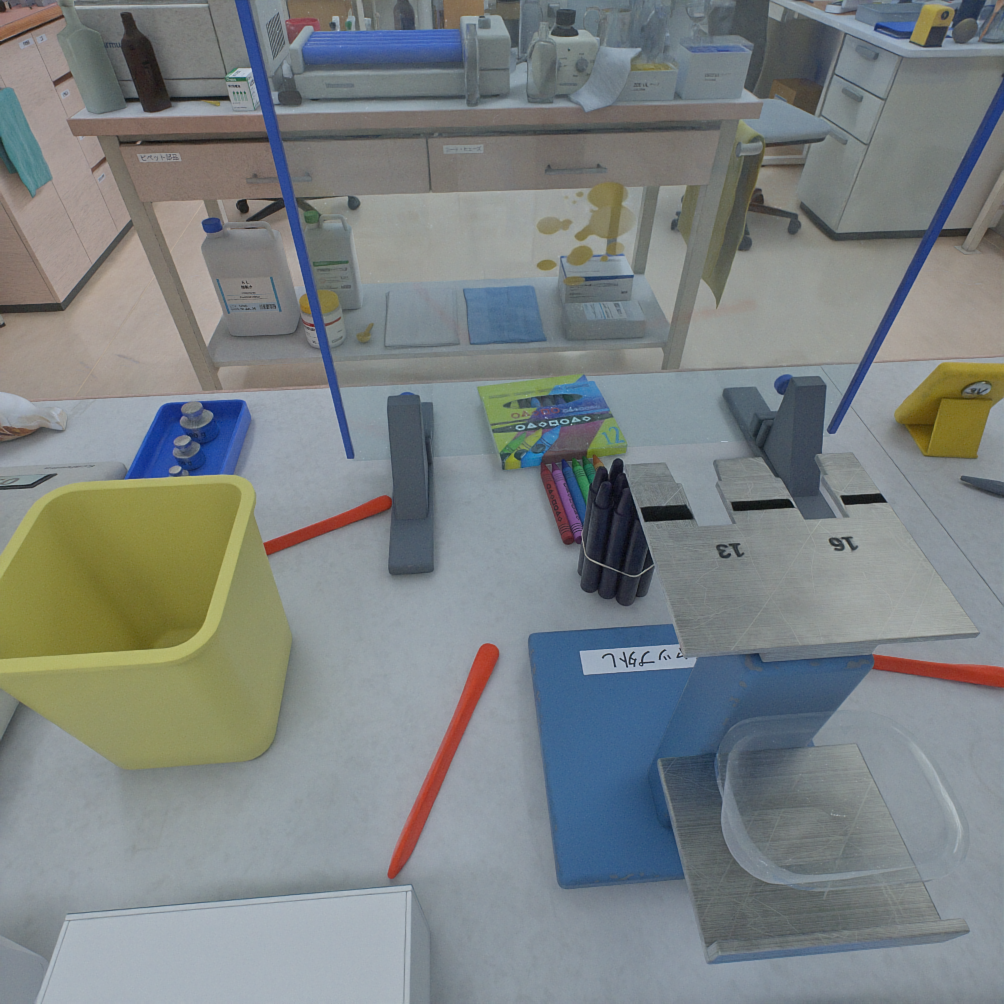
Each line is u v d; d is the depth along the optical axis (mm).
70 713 286
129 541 345
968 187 2667
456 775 345
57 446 540
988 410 509
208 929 225
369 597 429
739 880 213
